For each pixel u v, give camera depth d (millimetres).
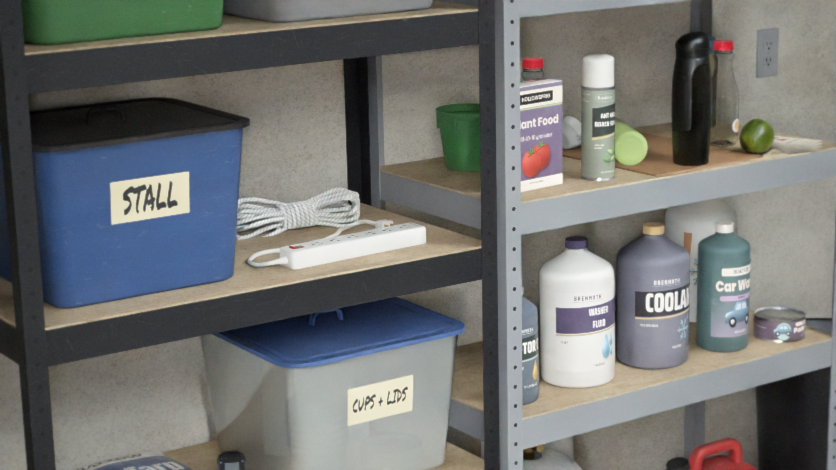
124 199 2807
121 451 3344
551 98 3285
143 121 2926
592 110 3330
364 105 3483
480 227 3253
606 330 3446
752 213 4198
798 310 3793
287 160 3435
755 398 4323
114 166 2782
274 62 2848
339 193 3325
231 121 2910
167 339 2830
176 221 2873
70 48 2647
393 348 3115
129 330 2788
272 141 3407
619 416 3433
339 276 2997
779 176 3564
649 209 3377
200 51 2768
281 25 2883
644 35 3900
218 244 2930
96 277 2816
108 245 2813
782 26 4139
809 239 4328
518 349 3252
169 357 3366
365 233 3137
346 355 3060
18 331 2704
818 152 3616
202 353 3406
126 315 2780
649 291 3521
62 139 2775
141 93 3230
